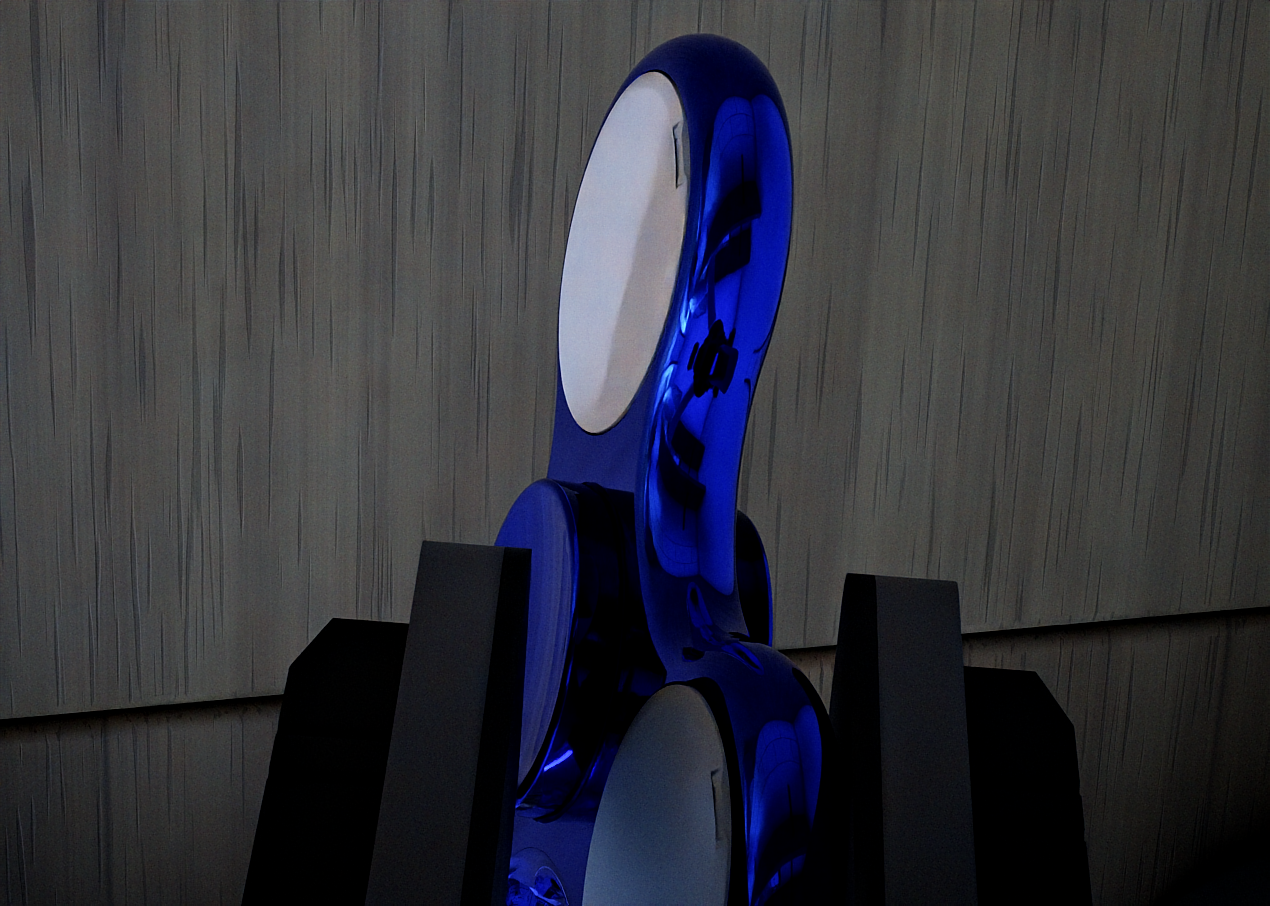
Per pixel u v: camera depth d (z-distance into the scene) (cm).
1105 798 52.2
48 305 45.3
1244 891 52.3
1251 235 48.8
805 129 46.6
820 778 20.3
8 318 45.2
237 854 49.3
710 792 20.5
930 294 48.1
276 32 44.5
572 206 46.4
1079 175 47.8
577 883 22.6
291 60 44.7
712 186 22.8
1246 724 52.2
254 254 45.6
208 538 47.2
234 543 47.3
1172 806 52.5
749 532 23.5
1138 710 51.7
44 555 46.7
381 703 21.0
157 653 47.7
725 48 23.6
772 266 22.7
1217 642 51.5
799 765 20.2
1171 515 50.4
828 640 50.0
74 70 44.1
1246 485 50.5
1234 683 51.9
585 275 24.5
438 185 45.8
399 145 45.5
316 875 19.7
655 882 21.1
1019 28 46.7
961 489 49.5
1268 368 49.8
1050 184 47.8
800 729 20.4
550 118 45.8
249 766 48.7
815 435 48.6
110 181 44.8
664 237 23.1
